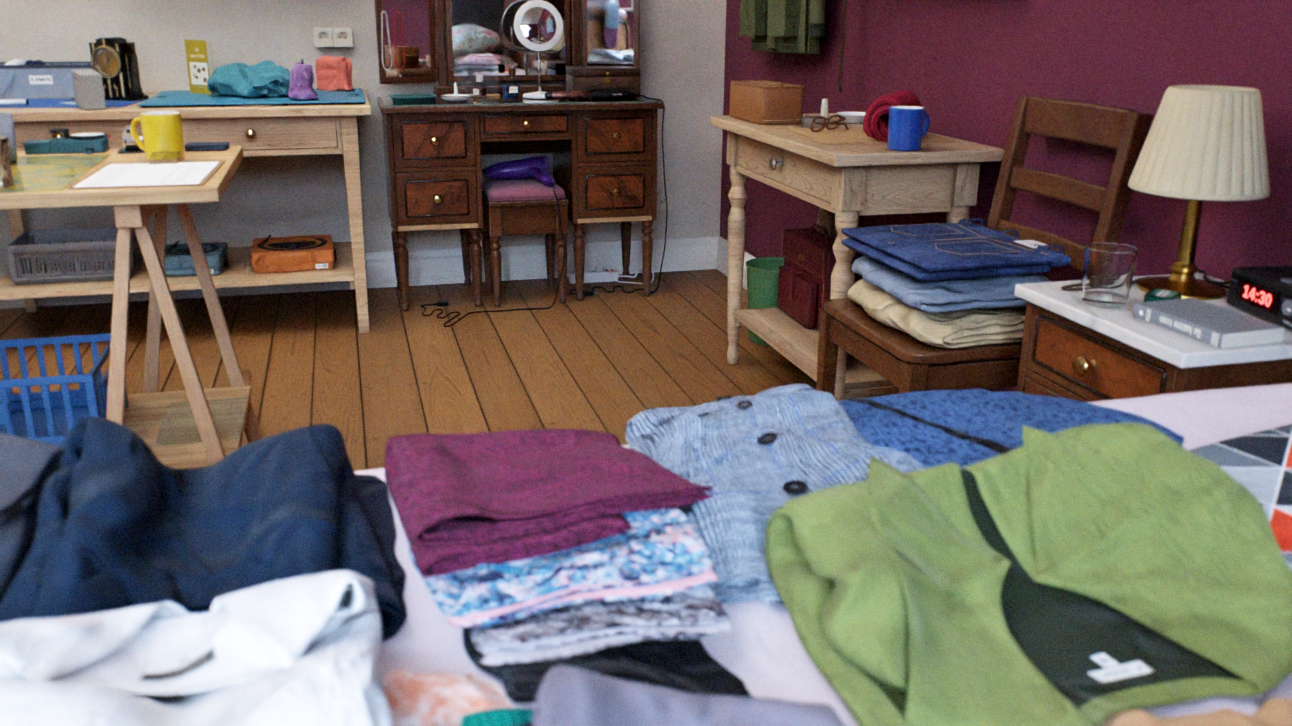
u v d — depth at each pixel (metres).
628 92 4.008
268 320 3.942
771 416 1.159
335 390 3.243
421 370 3.422
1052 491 0.926
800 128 2.964
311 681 0.618
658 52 4.415
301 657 0.677
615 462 1.032
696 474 1.048
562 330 3.846
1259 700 0.779
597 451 1.069
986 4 2.667
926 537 0.888
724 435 1.132
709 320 3.978
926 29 2.945
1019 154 2.450
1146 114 2.081
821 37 3.584
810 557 0.837
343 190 4.266
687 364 3.495
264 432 2.926
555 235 4.533
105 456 0.934
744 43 4.262
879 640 0.762
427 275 4.434
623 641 0.767
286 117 3.534
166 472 1.017
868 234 2.326
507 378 3.355
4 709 0.561
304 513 0.898
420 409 3.097
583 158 4.045
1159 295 1.800
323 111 3.507
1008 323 2.164
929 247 2.200
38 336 3.740
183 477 1.036
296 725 0.591
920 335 2.137
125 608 0.826
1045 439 0.941
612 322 3.945
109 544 0.850
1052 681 0.785
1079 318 1.775
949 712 0.730
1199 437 1.256
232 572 0.881
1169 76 2.098
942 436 1.117
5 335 3.748
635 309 4.113
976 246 2.208
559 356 3.575
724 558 0.913
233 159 2.361
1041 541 0.912
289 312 4.044
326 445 1.016
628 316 4.021
